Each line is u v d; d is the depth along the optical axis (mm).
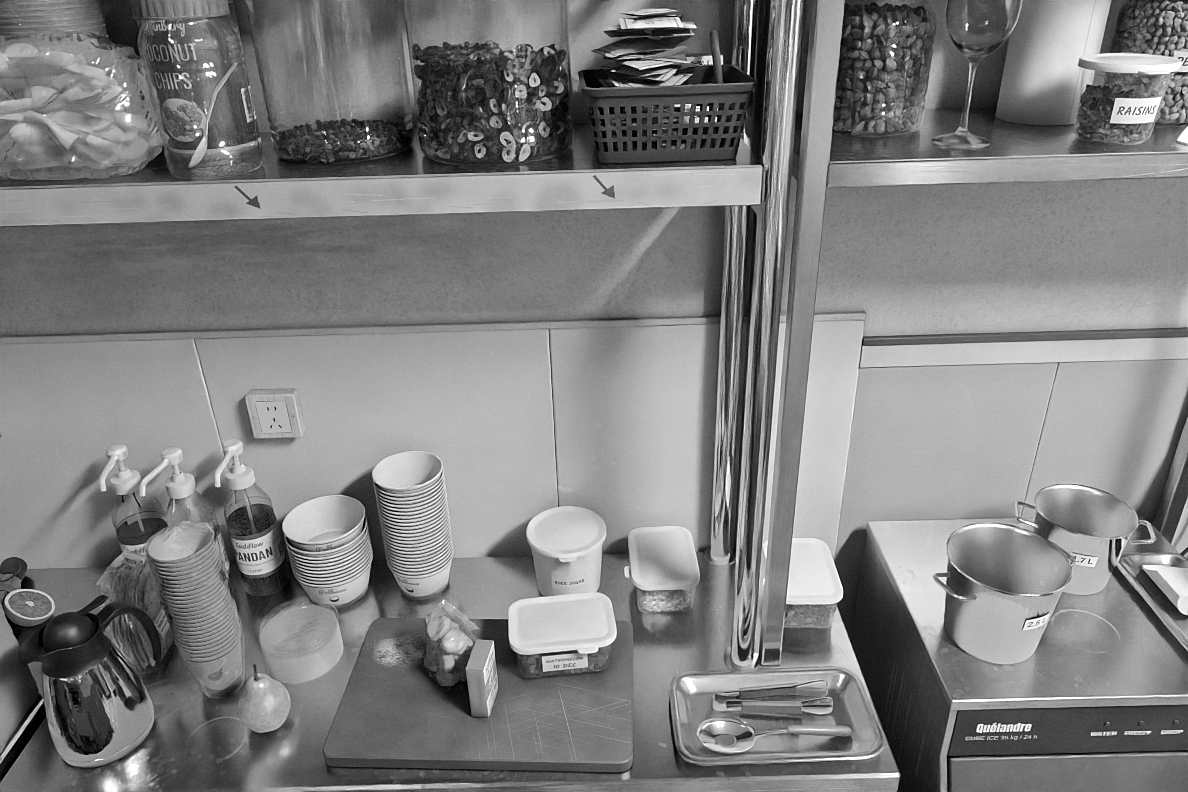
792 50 983
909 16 1100
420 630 1484
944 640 1363
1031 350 1500
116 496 1522
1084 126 1096
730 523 1622
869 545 1633
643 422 1564
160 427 1564
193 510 1649
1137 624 1382
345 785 1242
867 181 1052
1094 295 1464
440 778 1248
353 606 1574
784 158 1039
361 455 1593
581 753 1253
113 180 1073
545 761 1244
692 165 1059
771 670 1385
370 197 1057
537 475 1616
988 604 1265
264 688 1299
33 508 1644
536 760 1245
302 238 1410
